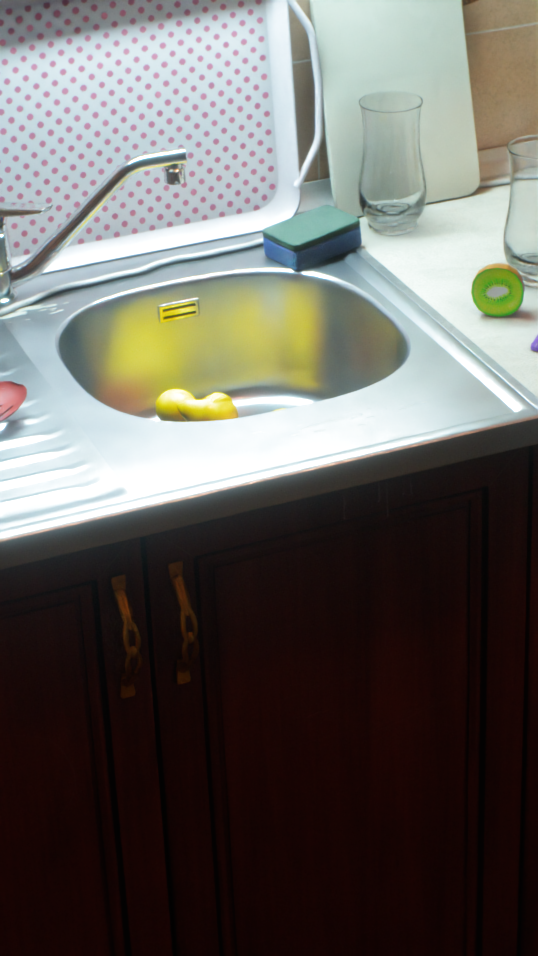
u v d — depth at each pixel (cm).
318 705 224.3
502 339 229.3
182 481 206.7
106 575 207.3
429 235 253.7
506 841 241.6
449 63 258.5
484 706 232.3
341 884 236.1
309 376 251.4
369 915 239.7
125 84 246.8
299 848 231.7
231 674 218.5
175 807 222.3
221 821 226.2
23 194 247.0
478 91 265.5
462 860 241.3
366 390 221.3
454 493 218.3
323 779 228.8
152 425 216.6
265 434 214.1
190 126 251.4
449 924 244.8
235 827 227.2
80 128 246.7
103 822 220.7
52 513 202.5
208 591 213.3
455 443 212.2
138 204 252.5
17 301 243.4
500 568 224.6
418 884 240.4
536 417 214.6
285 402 252.0
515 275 231.4
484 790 237.3
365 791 231.6
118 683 213.1
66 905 223.4
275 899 233.6
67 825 219.0
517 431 214.4
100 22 243.1
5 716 210.7
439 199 261.9
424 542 220.3
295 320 249.7
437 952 246.1
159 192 252.9
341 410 217.8
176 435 214.6
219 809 225.2
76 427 217.1
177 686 215.9
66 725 213.7
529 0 262.6
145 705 215.4
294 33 253.2
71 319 239.2
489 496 220.1
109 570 207.1
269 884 232.3
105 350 244.6
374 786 231.8
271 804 227.6
